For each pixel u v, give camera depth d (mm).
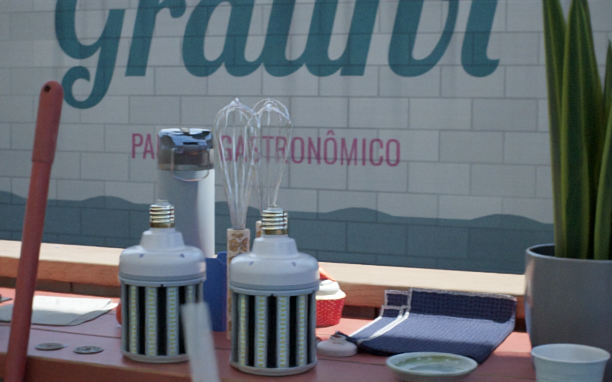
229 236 1346
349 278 1532
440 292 1459
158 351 1236
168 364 1224
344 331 1414
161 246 1232
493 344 1303
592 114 1151
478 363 1232
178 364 1225
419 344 1296
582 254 1168
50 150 1276
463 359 1170
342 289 1515
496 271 6664
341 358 1263
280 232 1191
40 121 1278
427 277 1547
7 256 1721
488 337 1335
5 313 1471
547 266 1148
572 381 936
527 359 1263
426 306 1462
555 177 1183
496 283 1499
